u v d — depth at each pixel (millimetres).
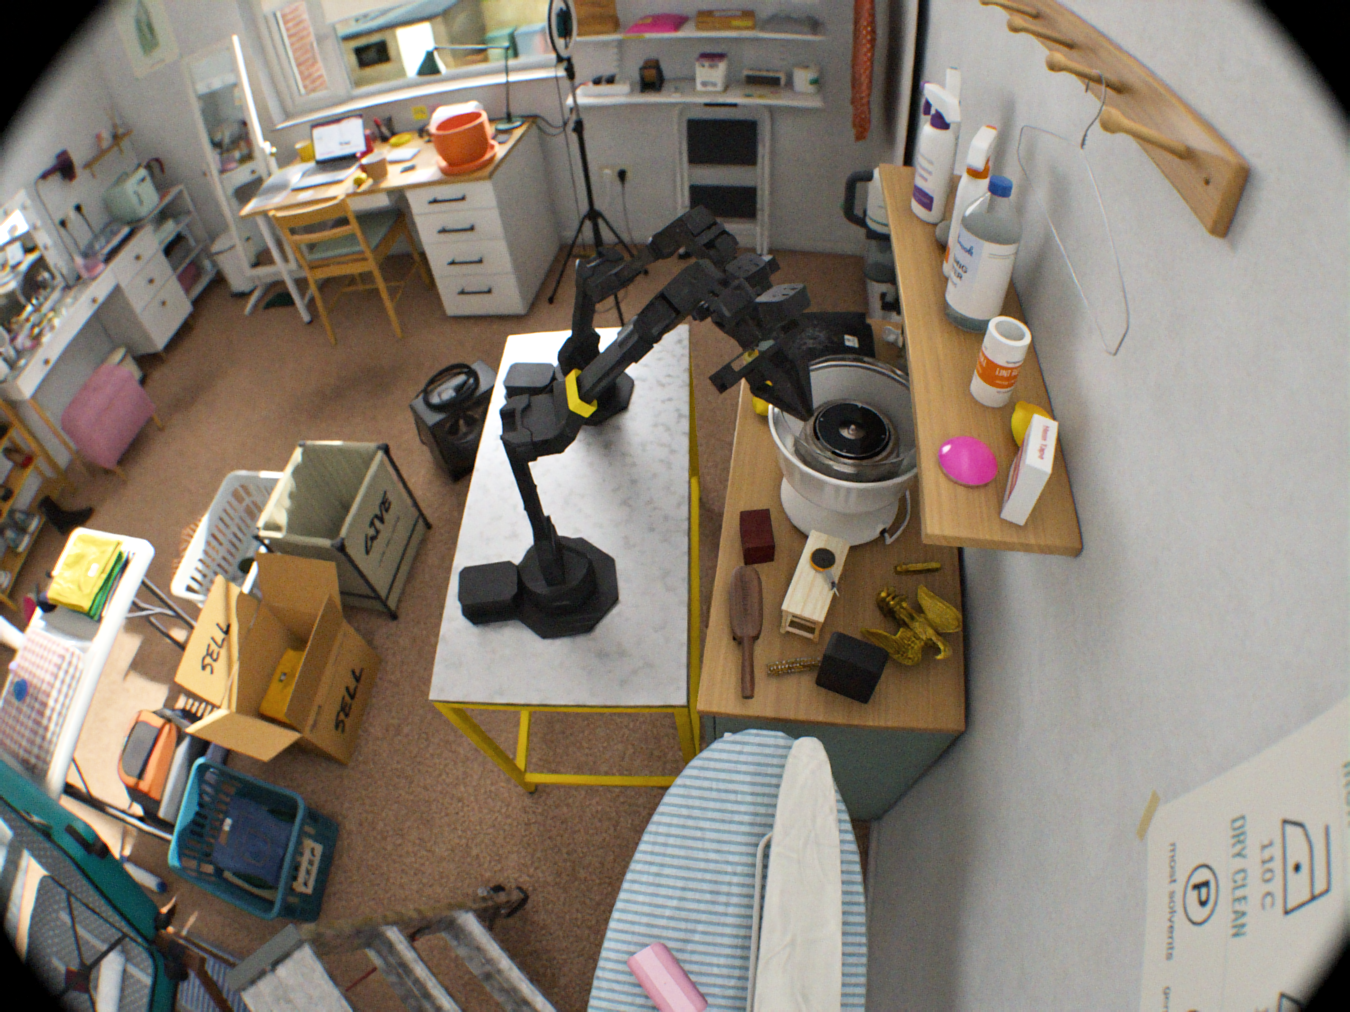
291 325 3099
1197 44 338
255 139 2500
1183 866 368
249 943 1488
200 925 1502
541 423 941
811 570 1068
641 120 2633
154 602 2188
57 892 1049
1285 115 259
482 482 1467
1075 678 648
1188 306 443
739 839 872
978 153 750
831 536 1101
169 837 1473
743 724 1086
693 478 2170
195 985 1362
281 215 2284
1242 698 348
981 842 848
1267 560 339
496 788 1784
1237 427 381
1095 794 549
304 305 2997
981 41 960
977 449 714
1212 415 416
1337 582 262
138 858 1607
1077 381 698
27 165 1941
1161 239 476
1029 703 773
